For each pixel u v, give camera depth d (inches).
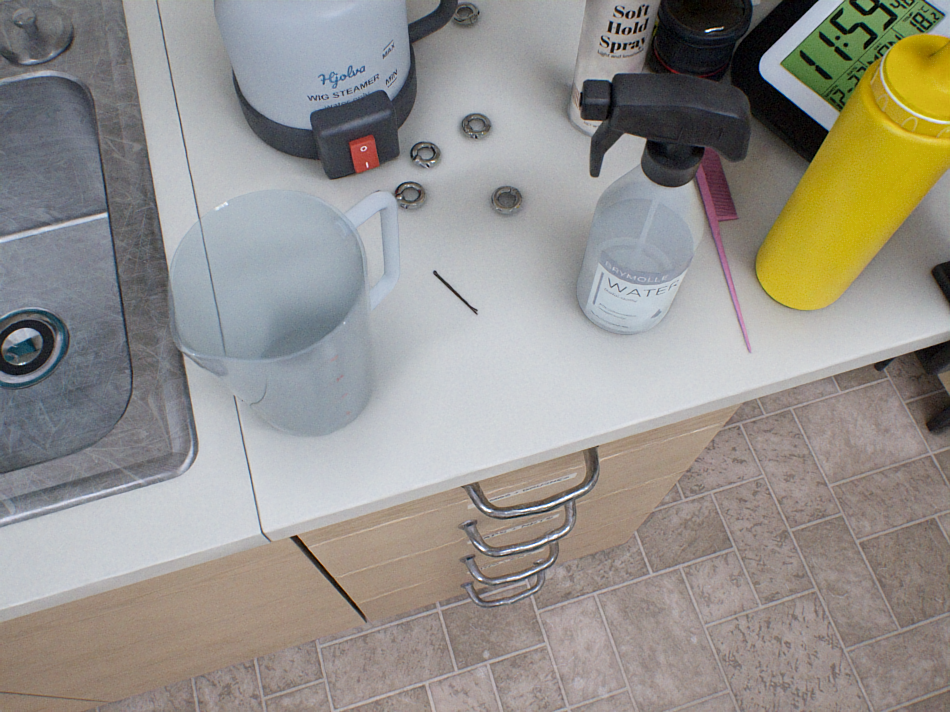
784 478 57.57
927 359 27.00
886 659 52.61
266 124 26.16
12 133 30.46
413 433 23.28
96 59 28.90
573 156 27.29
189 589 29.97
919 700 51.59
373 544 32.19
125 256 25.55
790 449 58.45
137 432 23.17
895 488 57.28
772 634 53.25
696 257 25.69
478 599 46.68
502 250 25.78
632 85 17.19
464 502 30.59
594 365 24.16
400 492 22.63
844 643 53.02
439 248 25.80
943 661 52.56
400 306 24.95
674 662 52.54
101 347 32.60
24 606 21.62
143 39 29.42
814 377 24.85
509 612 53.80
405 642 53.01
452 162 27.18
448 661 52.54
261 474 22.77
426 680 52.06
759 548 55.55
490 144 27.49
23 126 30.34
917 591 54.38
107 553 21.86
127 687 44.73
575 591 54.36
